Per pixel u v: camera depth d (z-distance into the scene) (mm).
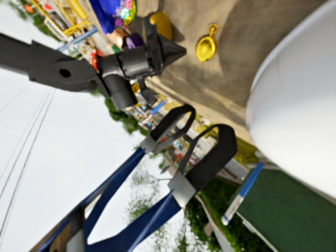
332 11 51
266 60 99
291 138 60
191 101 360
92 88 156
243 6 107
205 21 148
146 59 145
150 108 5438
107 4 179
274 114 67
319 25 54
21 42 91
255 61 136
